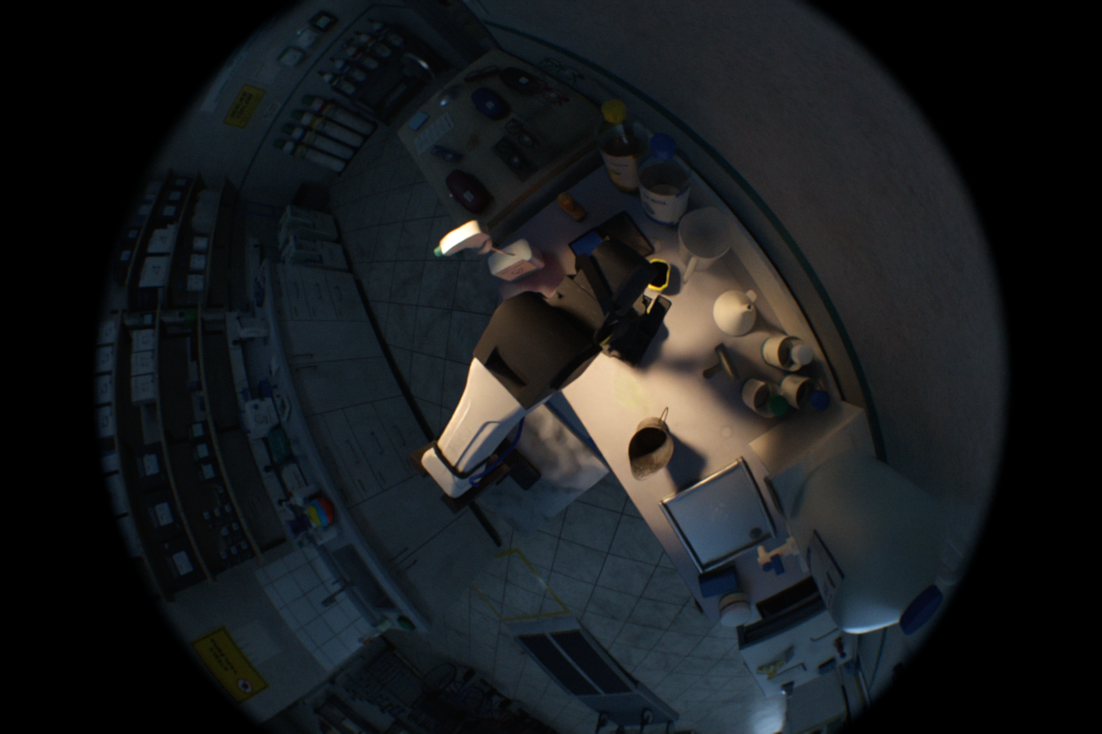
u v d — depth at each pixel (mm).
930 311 117
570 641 1750
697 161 418
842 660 384
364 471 1326
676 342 562
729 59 150
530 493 768
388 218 1921
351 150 2014
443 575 1319
